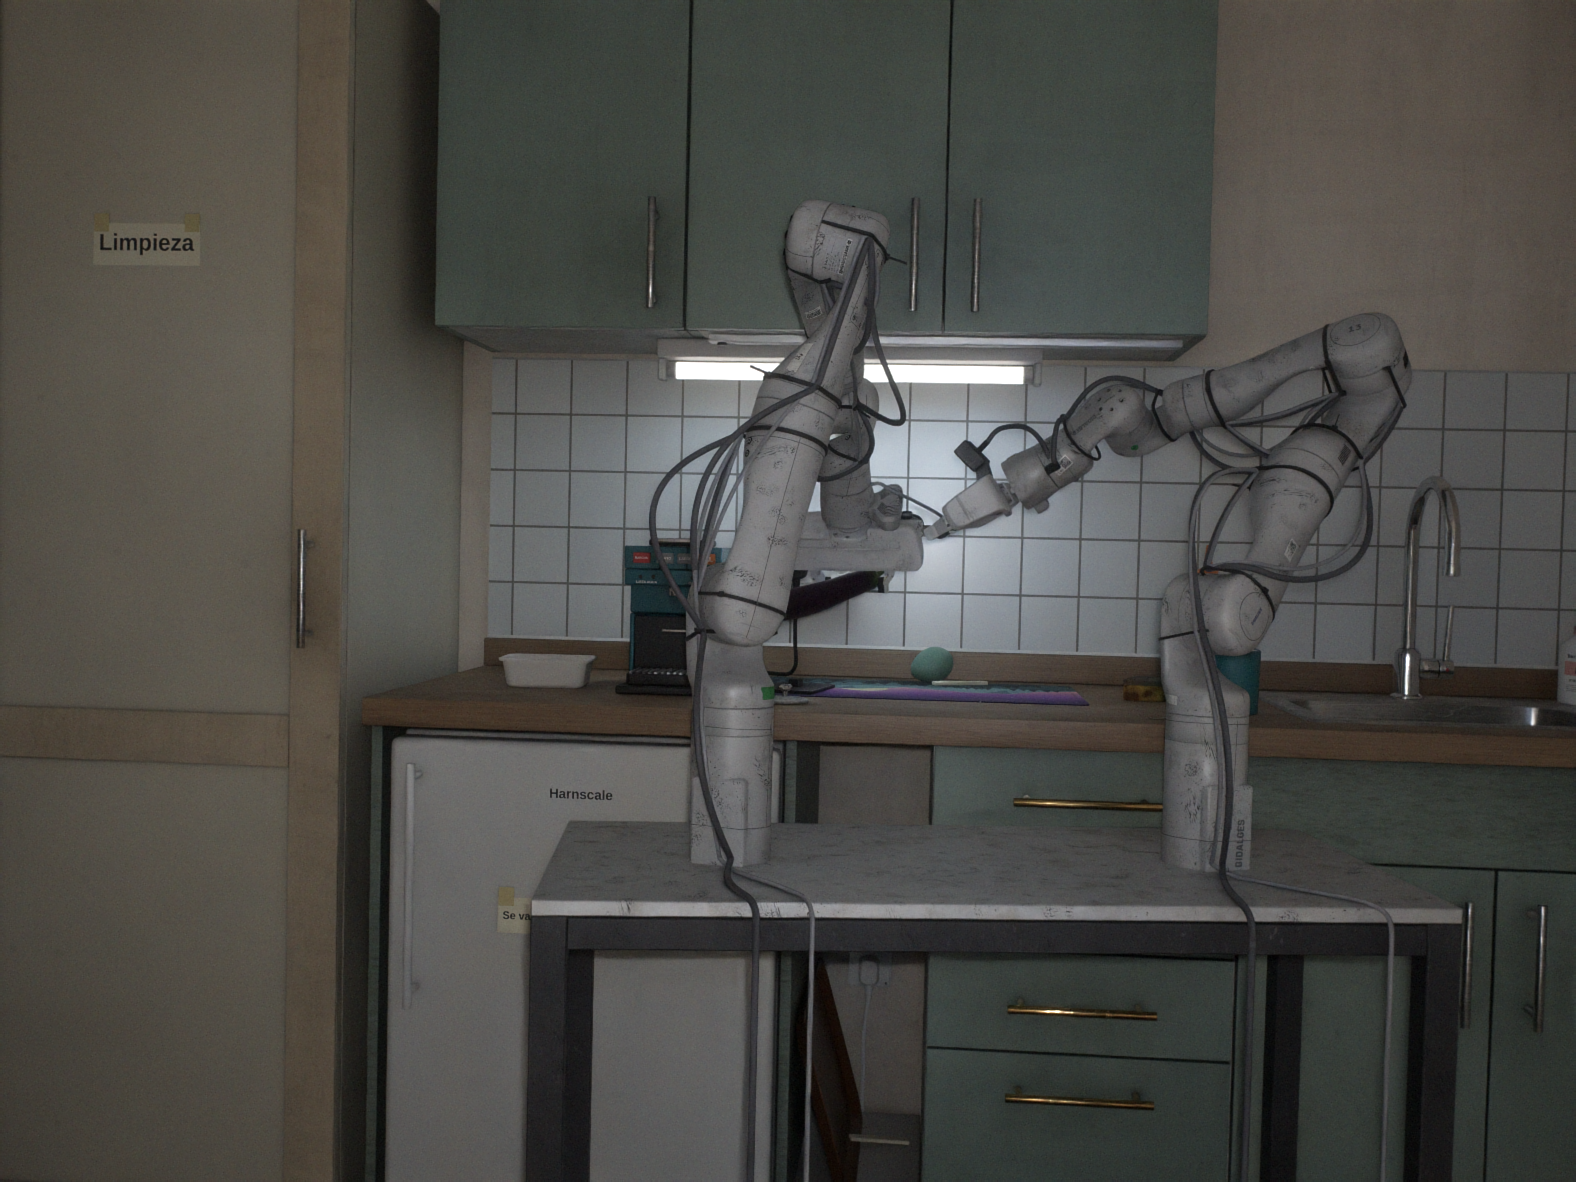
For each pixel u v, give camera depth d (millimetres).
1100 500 2606
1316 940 1522
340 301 2154
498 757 2104
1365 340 1822
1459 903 2037
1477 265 2549
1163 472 2595
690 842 1678
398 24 2331
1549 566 2545
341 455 2160
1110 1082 2084
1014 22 2287
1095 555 2609
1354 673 2569
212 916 2204
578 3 2343
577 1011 1867
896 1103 2678
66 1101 2232
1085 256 2288
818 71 2314
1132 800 2070
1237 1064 2069
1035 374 2405
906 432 2631
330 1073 2190
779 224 2327
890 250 2313
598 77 2344
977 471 2079
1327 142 2563
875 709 2127
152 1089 2220
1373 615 2572
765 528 1636
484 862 2110
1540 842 2025
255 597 2183
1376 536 2568
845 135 2314
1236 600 1658
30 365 2202
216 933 2204
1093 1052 2085
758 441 1653
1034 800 2039
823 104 2315
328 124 2147
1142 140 2276
